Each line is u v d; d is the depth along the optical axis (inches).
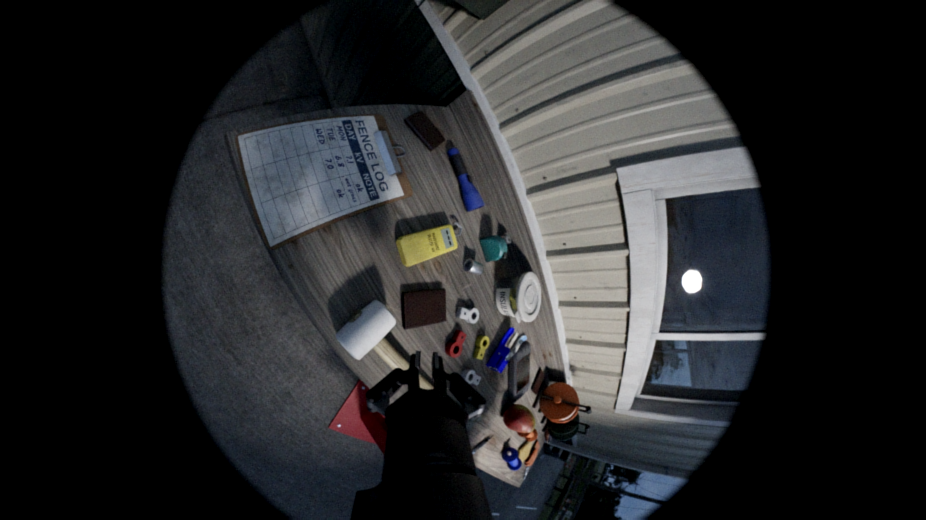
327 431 31.99
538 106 16.62
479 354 21.02
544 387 36.71
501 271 26.10
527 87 15.96
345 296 12.49
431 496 2.72
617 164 15.39
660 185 12.94
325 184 11.30
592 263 23.02
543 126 17.81
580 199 20.01
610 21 7.18
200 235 17.87
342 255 12.48
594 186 18.08
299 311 32.81
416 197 17.21
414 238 15.53
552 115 16.41
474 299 22.04
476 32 13.95
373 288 14.08
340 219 12.26
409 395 6.63
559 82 13.87
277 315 29.29
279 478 20.03
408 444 4.19
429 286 17.84
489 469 22.74
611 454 45.86
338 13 17.77
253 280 26.15
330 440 31.83
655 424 27.12
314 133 10.25
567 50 11.24
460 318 20.35
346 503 28.42
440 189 19.30
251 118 22.08
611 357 27.85
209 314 18.82
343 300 12.36
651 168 12.78
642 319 20.59
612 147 14.71
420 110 17.54
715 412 16.34
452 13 13.10
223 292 21.37
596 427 41.79
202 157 16.05
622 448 39.87
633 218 16.39
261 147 7.67
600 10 6.90
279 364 28.03
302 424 28.37
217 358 18.71
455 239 18.75
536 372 33.49
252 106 21.46
